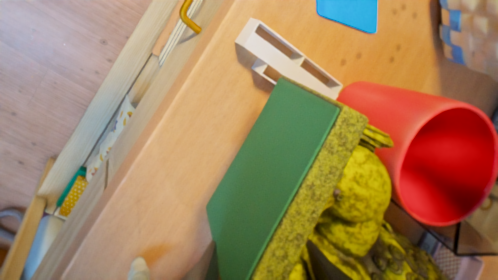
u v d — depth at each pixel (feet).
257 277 0.409
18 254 2.251
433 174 0.784
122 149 1.204
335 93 0.875
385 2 0.972
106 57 3.636
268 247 0.415
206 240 0.901
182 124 0.845
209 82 0.851
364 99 0.834
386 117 0.723
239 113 0.882
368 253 0.525
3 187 3.477
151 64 3.025
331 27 0.928
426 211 0.701
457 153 0.769
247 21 0.860
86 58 3.584
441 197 0.736
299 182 0.431
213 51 0.846
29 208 2.688
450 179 0.757
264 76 0.819
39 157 3.549
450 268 1.135
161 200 0.853
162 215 0.859
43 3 3.423
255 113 0.894
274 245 0.413
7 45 3.367
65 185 2.933
